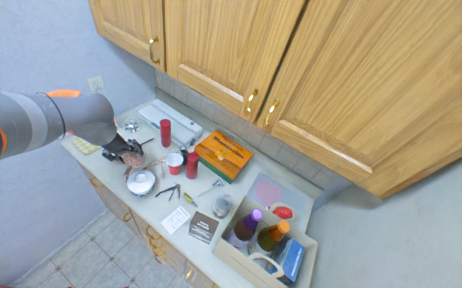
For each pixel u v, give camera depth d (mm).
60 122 434
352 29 344
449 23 281
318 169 924
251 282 684
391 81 354
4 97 348
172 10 528
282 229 552
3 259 1007
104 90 979
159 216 788
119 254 1387
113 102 1068
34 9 625
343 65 381
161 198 843
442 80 317
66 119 446
